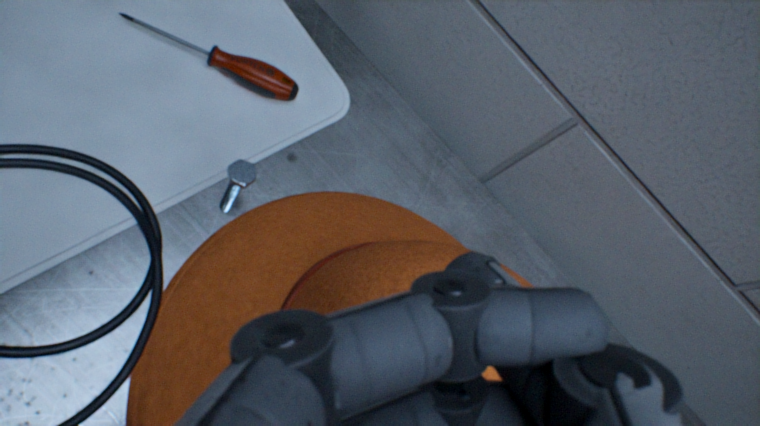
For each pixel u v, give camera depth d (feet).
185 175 1.200
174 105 1.251
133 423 0.963
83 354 0.988
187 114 1.258
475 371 0.306
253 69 1.296
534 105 1.422
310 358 0.246
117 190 1.097
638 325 1.703
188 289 1.058
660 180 1.329
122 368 0.983
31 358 0.950
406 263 0.805
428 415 0.313
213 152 1.252
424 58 1.560
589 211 1.534
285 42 1.477
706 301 1.477
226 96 1.325
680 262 1.448
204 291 1.038
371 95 1.561
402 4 1.487
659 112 1.222
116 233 1.086
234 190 1.092
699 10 1.046
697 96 1.149
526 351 0.291
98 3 1.259
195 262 1.111
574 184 1.506
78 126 1.131
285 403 0.223
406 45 1.573
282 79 1.340
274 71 1.319
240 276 1.034
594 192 1.480
